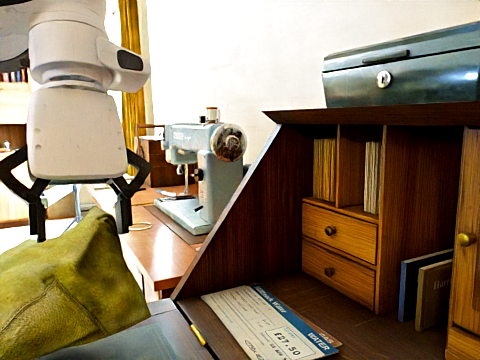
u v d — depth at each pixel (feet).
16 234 11.791
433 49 1.391
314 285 2.118
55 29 1.347
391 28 2.437
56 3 1.372
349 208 1.959
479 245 1.288
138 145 5.458
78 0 1.403
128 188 1.469
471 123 1.175
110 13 12.671
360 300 1.874
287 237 2.233
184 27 5.738
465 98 1.324
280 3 3.488
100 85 1.497
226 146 2.849
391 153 1.675
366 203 1.866
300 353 1.488
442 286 1.676
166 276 2.230
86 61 1.370
